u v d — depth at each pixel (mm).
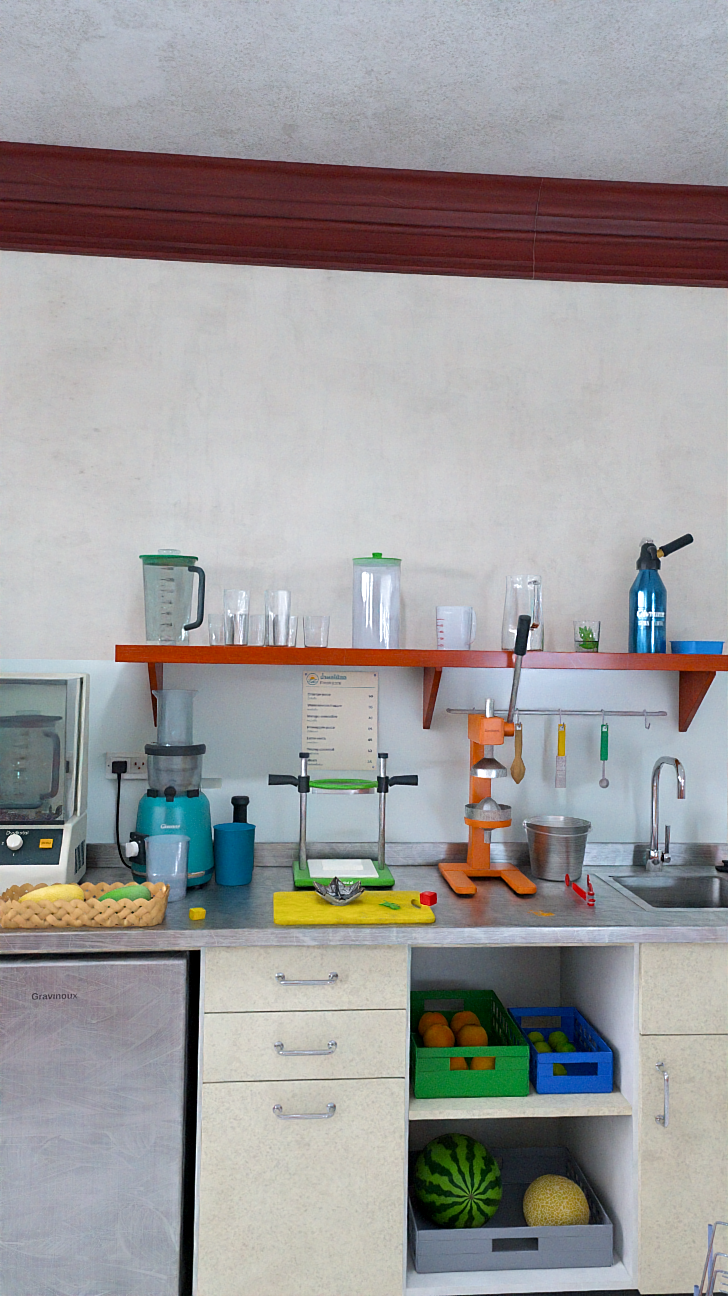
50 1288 2074
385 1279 2136
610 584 2771
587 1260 2241
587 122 2393
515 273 2725
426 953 2714
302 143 2509
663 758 2625
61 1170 2075
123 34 2086
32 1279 2070
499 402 2741
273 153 2562
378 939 2107
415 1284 2174
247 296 2678
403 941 2112
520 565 2747
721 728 2798
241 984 2108
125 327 2648
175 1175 2097
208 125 2433
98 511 2642
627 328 2775
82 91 2301
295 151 2550
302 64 2175
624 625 2774
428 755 2721
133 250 2629
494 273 2720
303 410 2692
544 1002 2744
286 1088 2117
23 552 2624
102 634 2643
